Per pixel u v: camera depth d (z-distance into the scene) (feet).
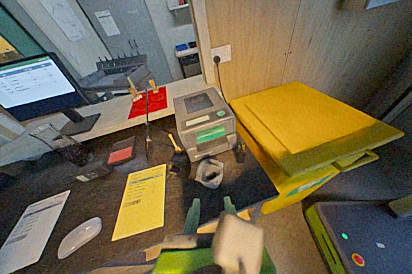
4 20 3.458
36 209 1.539
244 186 1.342
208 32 1.996
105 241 1.198
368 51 3.178
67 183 1.669
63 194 1.625
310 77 3.205
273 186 1.297
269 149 1.719
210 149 1.554
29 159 2.097
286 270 2.859
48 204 1.560
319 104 2.107
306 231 3.252
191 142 1.402
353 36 2.788
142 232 1.201
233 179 1.413
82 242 1.171
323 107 2.044
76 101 1.871
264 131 1.945
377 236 2.390
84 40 5.879
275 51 2.525
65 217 1.419
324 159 1.498
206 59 2.240
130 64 4.398
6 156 1.960
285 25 2.269
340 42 2.796
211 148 1.546
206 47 2.121
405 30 3.072
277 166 1.639
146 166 1.728
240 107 2.462
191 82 2.783
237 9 1.939
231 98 2.959
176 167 1.356
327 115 1.913
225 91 2.797
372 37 2.941
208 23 1.952
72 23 5.428
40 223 1.412
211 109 1.470
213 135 1.302
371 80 3.961
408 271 2.069
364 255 2.257
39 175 1.932
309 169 1.458
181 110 1.557
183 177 1.482
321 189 3.845
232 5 1.893
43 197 1.648
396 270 2.094
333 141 1.642
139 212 1.325
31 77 1.643
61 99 1.824
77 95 1.835
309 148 1.627
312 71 3.100
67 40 4.882
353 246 2.351
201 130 1.327
